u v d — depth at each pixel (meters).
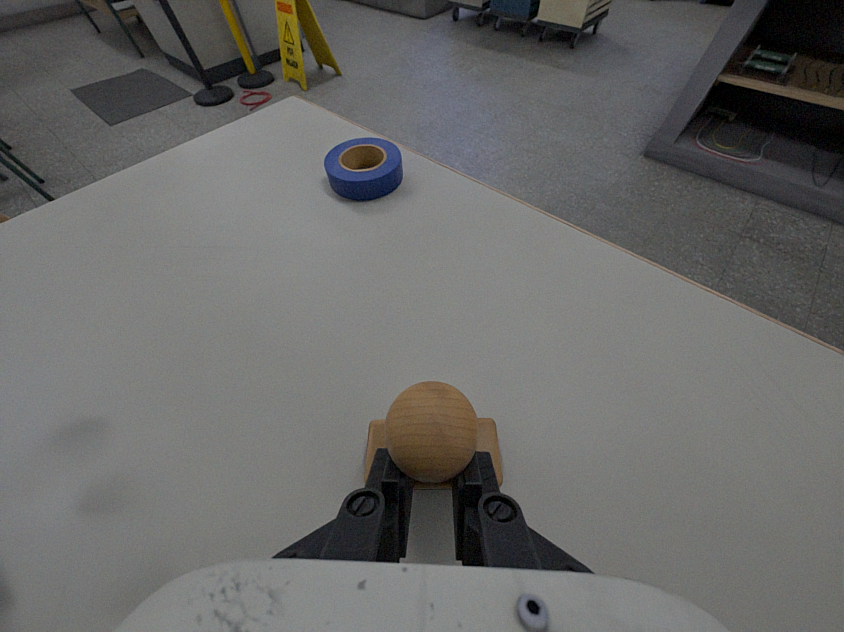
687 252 1.351
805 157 1.540
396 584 0.051
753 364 0.176
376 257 0.228
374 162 0.288
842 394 0.166
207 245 0.240
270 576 0.052
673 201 1.536
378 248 0.233
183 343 0.193
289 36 2.162
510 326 0.194
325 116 0.347
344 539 0.075
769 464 0.148
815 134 1.650
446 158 1.790
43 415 0.170
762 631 0.118
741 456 0.151
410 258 0.227
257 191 0.275
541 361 0.180
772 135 1.656
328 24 3.152
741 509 0.139
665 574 0.128
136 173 0.295
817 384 0.169
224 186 0.281
